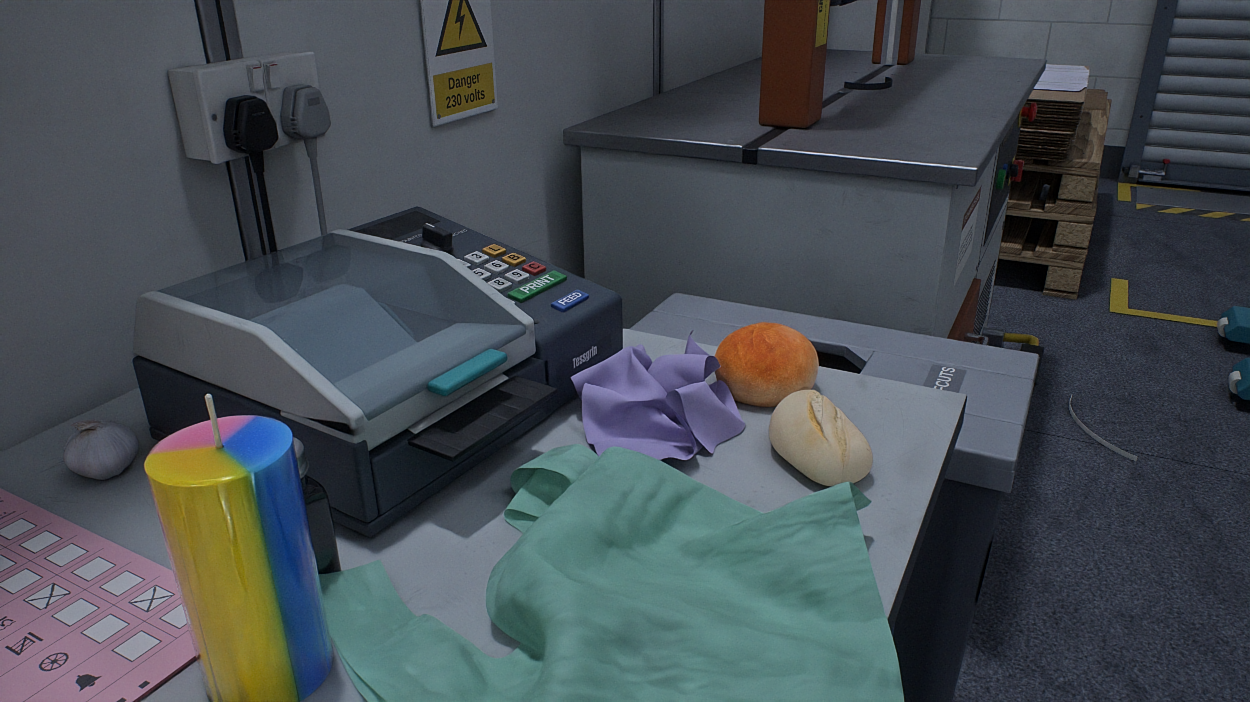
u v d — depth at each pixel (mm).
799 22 1349
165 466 448
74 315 816
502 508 673
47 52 754
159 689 516
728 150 1321
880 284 1316
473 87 1262
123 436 709
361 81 1080
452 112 1231
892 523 652
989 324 2722
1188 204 3834
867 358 1136
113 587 592
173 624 559
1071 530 1799
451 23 1195
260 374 636
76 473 723
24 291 773
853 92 1713
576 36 1495
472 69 1252
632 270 1497
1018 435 960
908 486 694
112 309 848
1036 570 1689
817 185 1302
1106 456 2046
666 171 1401
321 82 1025
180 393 705
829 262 1338
